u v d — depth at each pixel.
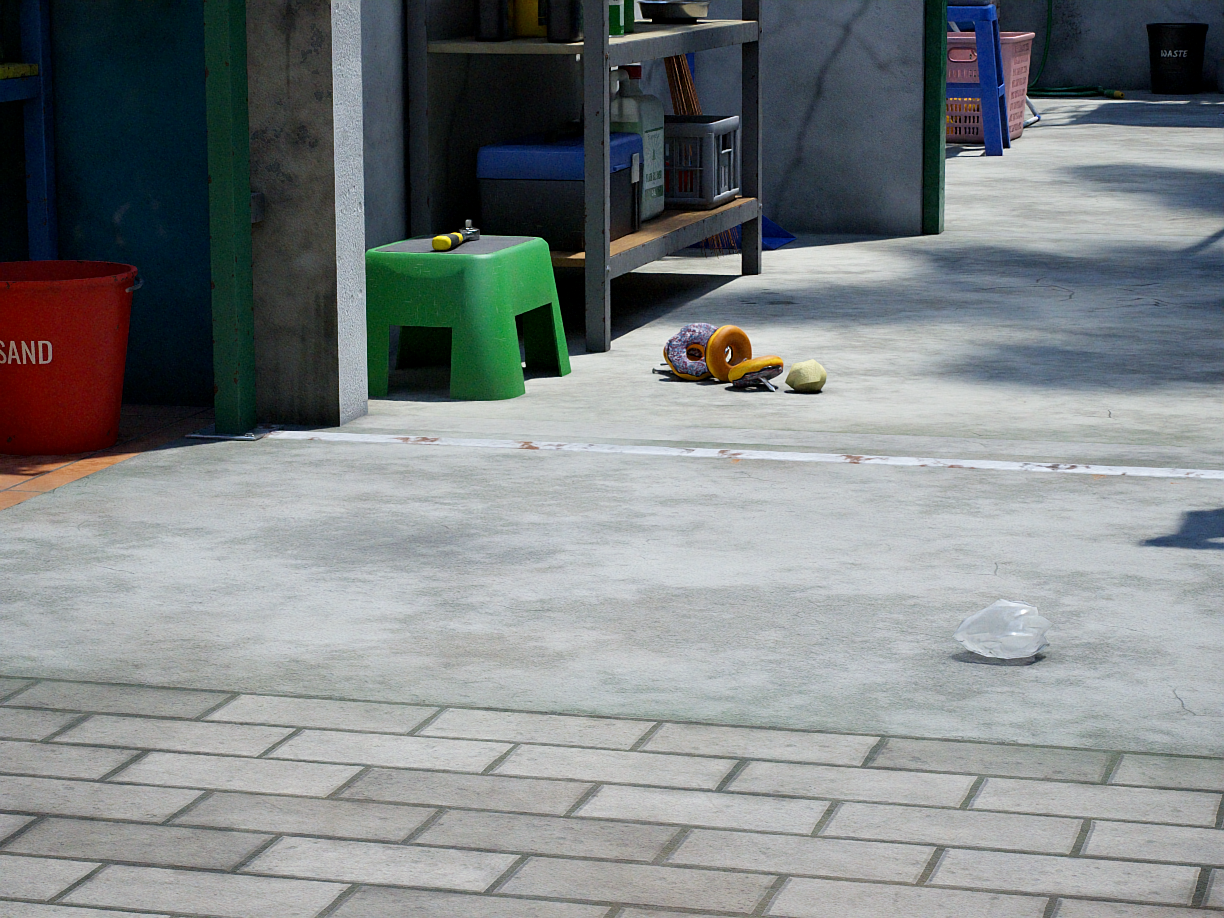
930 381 4.884
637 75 5.846
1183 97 12.221
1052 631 3.187
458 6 5.521
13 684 2.990
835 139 7.095
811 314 5.703
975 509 3.838
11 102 4.669
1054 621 3.232
